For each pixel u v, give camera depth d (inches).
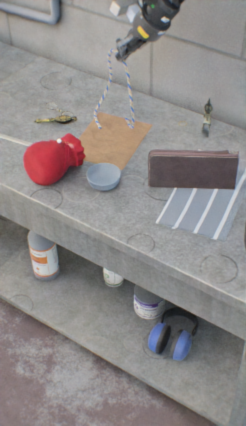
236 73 58.85
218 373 70.98
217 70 59.89
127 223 52.82
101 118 63.74
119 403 77.91
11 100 66.36
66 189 56.02
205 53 59.51
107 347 73.65
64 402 78.08
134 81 66.95
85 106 65.41
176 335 70.92
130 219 53.16
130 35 54.12
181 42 60.34
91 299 78.82
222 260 49.70
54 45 70.68
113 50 58.64
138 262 54.79
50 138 61.48
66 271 82.22
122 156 59.25
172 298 55.12
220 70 59.69
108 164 56.65
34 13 68.20
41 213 59.17
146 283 56.06
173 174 54.72
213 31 57.53
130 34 54.07
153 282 55.32
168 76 63.83
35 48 72.80
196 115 64.04
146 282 55.96
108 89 67.70
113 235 51.82
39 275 80.37
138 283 56.82
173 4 51.13
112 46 65.75
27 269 82.54
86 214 53.66
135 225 52.64
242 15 54.84
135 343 74.01
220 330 75.23
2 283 80.86
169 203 54.46
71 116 64.14
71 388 79.48
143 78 65.95
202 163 53.63
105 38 65.64
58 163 54.28
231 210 53.70
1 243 86.00
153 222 52.87
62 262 83.37
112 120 63.48
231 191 55.44
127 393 78.90
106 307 77.89
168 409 77.26
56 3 65.58
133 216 53.42
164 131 62.12
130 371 71.60
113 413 76.94
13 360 82.55
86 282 80.83
